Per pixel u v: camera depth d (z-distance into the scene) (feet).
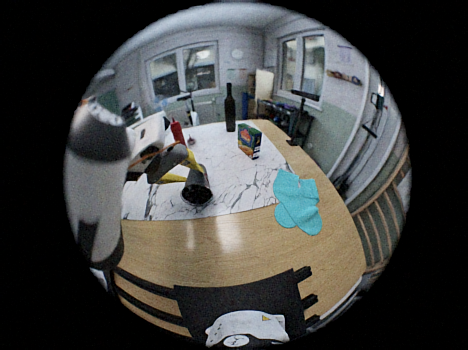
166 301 0.284
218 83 6.049
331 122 2.696
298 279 0.446
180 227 0.868
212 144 1.847
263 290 0.421
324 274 0.442
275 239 0.797
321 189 1.135
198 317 0.205
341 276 0.324
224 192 1.150
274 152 1.657
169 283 0.452
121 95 2.985
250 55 4.308
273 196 1.101
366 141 0.999
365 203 1.538
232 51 3.851
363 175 1.671
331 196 1.044
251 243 0.788
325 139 3.289
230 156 1.585
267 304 0.323
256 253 0.724
